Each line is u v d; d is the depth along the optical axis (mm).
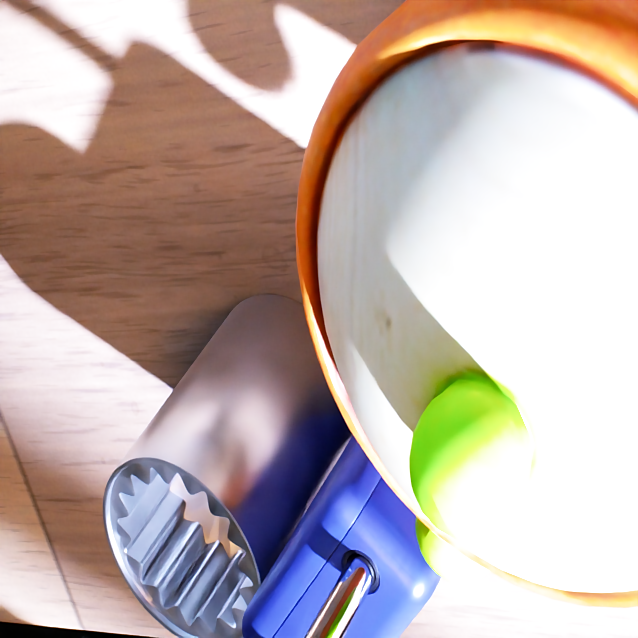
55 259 365
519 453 197
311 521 276
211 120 324
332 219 219
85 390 379
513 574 229
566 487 203
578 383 197
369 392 217
